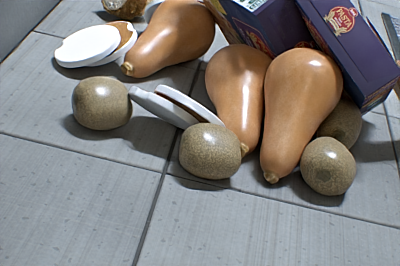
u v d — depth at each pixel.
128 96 0.577
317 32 0.582
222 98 0.600
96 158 0.543
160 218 0.494
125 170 0.537
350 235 0.522
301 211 0.537
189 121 0.561
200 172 0.531
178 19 0.685
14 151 0.527
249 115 0.582
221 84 0.607
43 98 0.606
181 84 0.685
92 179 0.518
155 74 0.692
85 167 0.529
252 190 0.549
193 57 0.709
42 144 0.544
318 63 0.568
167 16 0.687
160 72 0.699
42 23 0.745
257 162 0.587
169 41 0.677
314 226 0.523
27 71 0.643
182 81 0.691
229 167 0.532
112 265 0.441
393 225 0.547
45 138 0.552
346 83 0.603
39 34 0.719
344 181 0.544
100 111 0.555
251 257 0.477
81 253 0.445
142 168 0.547
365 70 0.564
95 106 0.554
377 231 0.534
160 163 0.556
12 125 0.558
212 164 0.527
